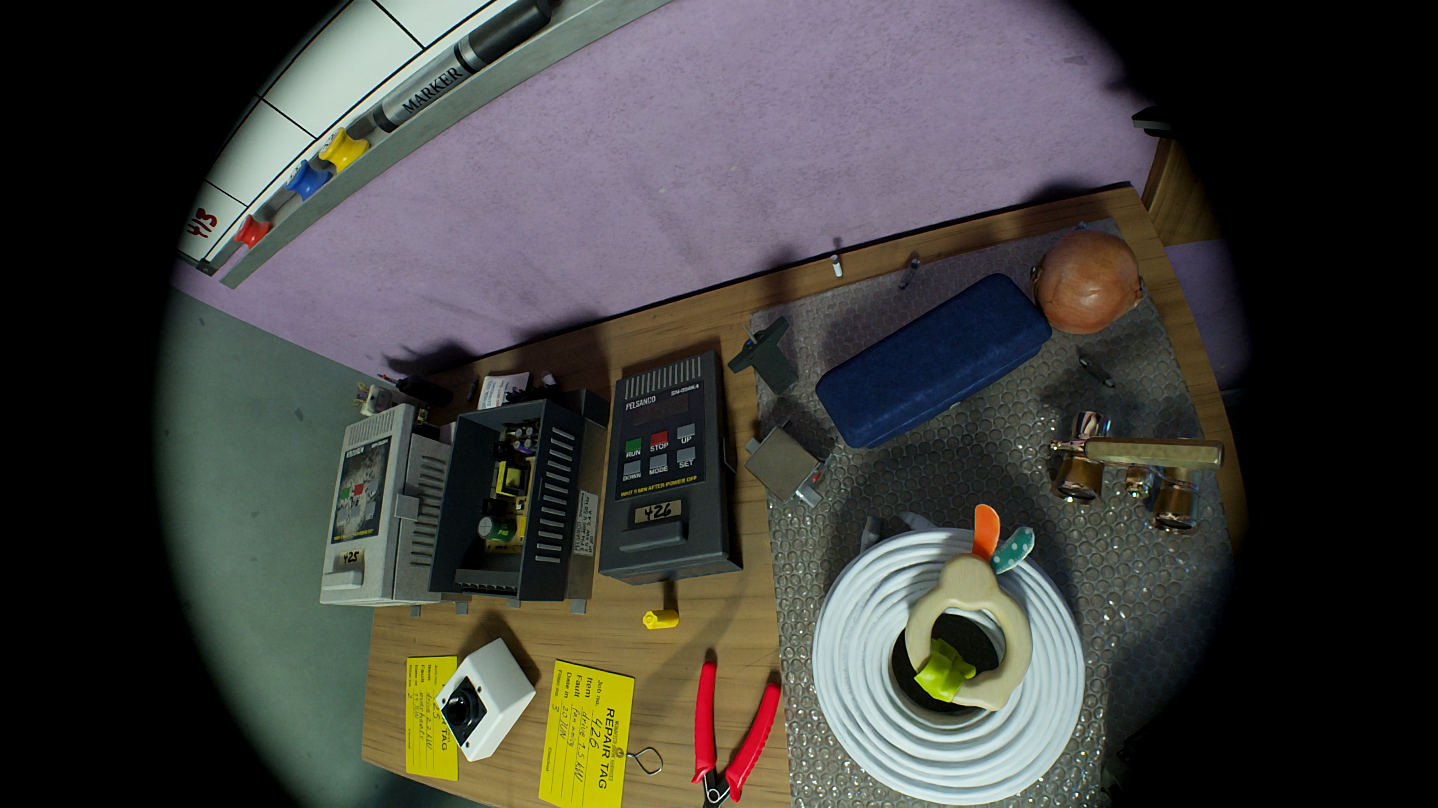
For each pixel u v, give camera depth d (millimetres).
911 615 282
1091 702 281
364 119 302
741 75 310
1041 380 357
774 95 324
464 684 450
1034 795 277
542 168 379
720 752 372
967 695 255
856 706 293
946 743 268
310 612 578
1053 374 354
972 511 351
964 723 268
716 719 382
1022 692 259
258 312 537
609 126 345
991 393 370
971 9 258
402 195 393
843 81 313
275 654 525
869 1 260
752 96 325
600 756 410
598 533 484
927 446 379
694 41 287
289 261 457
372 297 529
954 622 334
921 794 265
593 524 475
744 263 498
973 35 274
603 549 419
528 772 435
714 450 418
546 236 453
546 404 435
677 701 399
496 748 458
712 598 415
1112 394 331
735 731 373
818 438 419
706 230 452
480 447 501
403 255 466
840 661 305
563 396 501
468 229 439
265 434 564
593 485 487
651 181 396
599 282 523
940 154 368
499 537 443
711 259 491
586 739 420
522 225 438
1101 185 384
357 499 488
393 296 530
